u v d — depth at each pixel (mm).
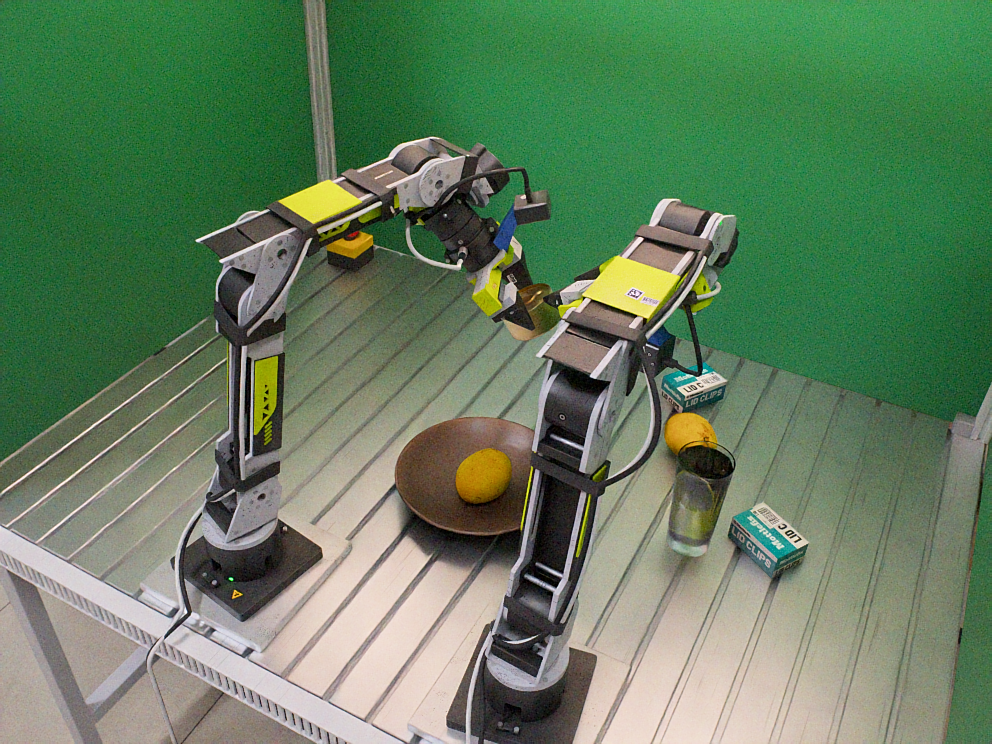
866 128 1343
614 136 1542
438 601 1192
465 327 1699
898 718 1074
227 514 1139
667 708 1086
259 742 1872
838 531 1332
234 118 1595
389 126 1750
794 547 1234
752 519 1274
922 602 1215
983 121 1262
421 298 1791
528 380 1577
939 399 1513
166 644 1133
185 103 1481
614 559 1260
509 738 1006
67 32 1242
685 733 1051
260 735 1885
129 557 1245
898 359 1511
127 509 1302
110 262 1443
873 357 1531
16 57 1184
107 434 1426
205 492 1334
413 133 1733
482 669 1002
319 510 1314
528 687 982
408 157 1068
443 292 1791
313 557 1206
